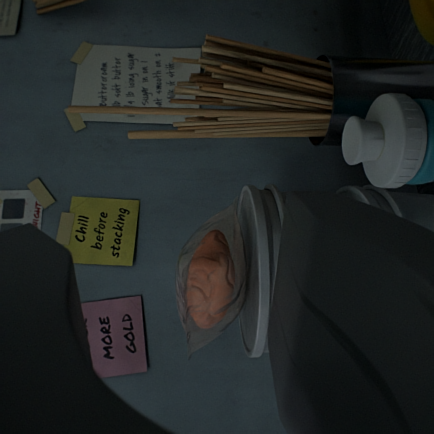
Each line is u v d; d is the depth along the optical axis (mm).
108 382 527
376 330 76
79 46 684
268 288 340
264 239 348
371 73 369
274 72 342
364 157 298
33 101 643
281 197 379
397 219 87
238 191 628
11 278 64
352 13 765
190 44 706
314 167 654
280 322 120
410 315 66
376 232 79
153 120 650
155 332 552
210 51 340
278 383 123
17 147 616
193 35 713
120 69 673
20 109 637
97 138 633
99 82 662
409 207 388
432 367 61
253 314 382
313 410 103
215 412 529
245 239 434
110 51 683
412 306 66
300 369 105
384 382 75
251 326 395
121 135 639
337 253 82
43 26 690
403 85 369
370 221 85
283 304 116
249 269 406
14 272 66
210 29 720
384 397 75
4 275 66
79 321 69
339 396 92
